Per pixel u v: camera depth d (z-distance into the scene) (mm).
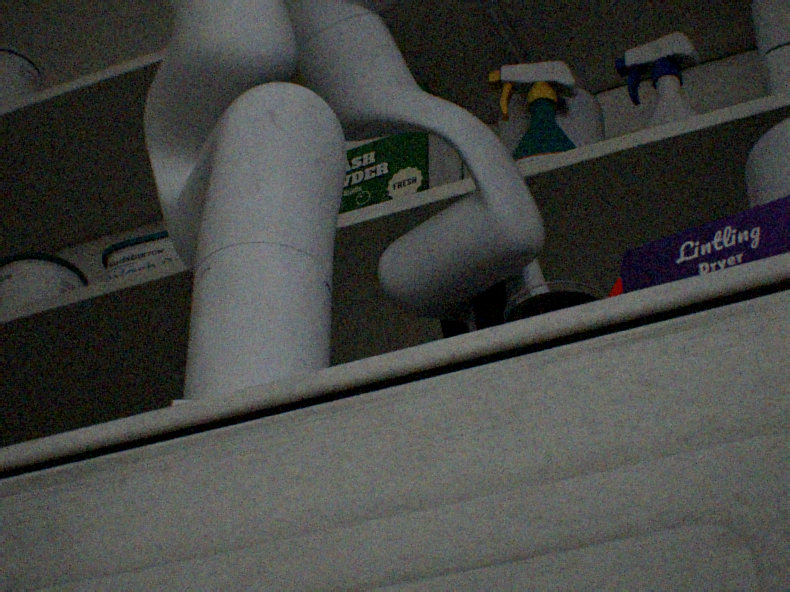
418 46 2087
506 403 938
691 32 2063
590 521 840
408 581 867
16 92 2385
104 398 2085
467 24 2056
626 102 2123
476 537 862
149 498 1005
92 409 2105
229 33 1279
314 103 1243
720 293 920
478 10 2038
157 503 1000
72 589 952
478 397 948
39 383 2060
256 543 955
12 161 2256
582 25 2056
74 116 2186
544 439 915
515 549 850
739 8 2029
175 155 1347
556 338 952
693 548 812
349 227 1820
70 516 1023
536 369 942
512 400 937
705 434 876
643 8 2032
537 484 901
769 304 903
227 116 1233
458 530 869
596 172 1747
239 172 1203
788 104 1664
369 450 959
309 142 1224
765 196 1166
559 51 2092
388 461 949
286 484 969
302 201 1198
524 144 1887
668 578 808
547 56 2099
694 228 1015
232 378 1104
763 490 810
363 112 1445
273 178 1199
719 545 807
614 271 1878
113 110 2178
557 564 838
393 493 936
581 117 1984
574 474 895
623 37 2071
